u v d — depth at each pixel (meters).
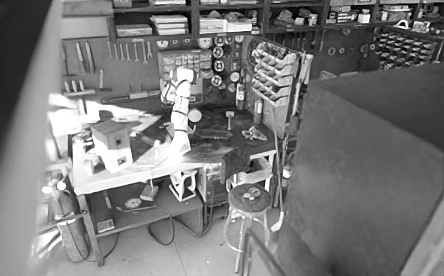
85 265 2.713
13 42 0.331
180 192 2.769
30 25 0.409
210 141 2.793
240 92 3.280
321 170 1.026
